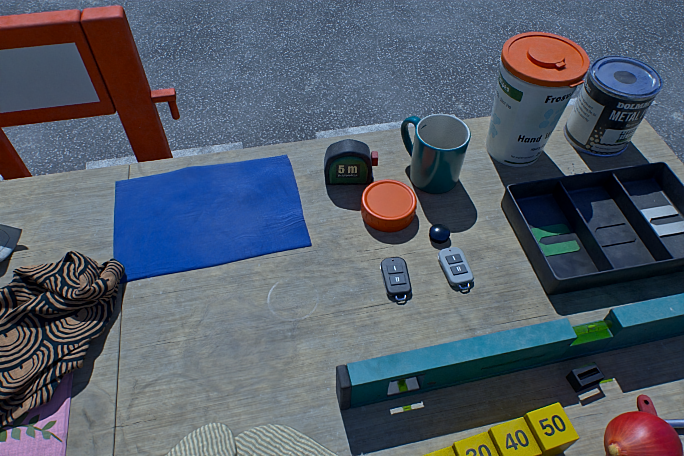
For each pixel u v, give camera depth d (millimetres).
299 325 672
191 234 759
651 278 722
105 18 891
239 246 747
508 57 738
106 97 1005
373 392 585
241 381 625
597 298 702
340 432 590
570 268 726
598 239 755
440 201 804
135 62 963
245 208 789
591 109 822
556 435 542
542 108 748
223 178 827
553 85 710
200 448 572
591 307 693
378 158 860
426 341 660
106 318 663
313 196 807
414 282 714
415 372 564
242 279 713
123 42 927
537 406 611
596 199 805
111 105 1022
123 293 698
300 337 662
